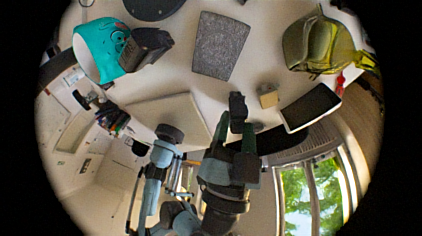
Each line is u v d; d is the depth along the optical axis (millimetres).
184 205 104
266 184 1188
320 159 696
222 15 74
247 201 65
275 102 159
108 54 57
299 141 207
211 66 133
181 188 3570
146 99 251
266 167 1350
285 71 126
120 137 2998
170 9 64
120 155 2811
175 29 101
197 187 2589
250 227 727
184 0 59
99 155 1745
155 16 69
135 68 87
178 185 3644
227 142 452
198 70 142
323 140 690
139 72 169
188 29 101
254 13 70
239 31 85
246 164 76
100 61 51
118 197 1477
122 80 190
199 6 73
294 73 122
